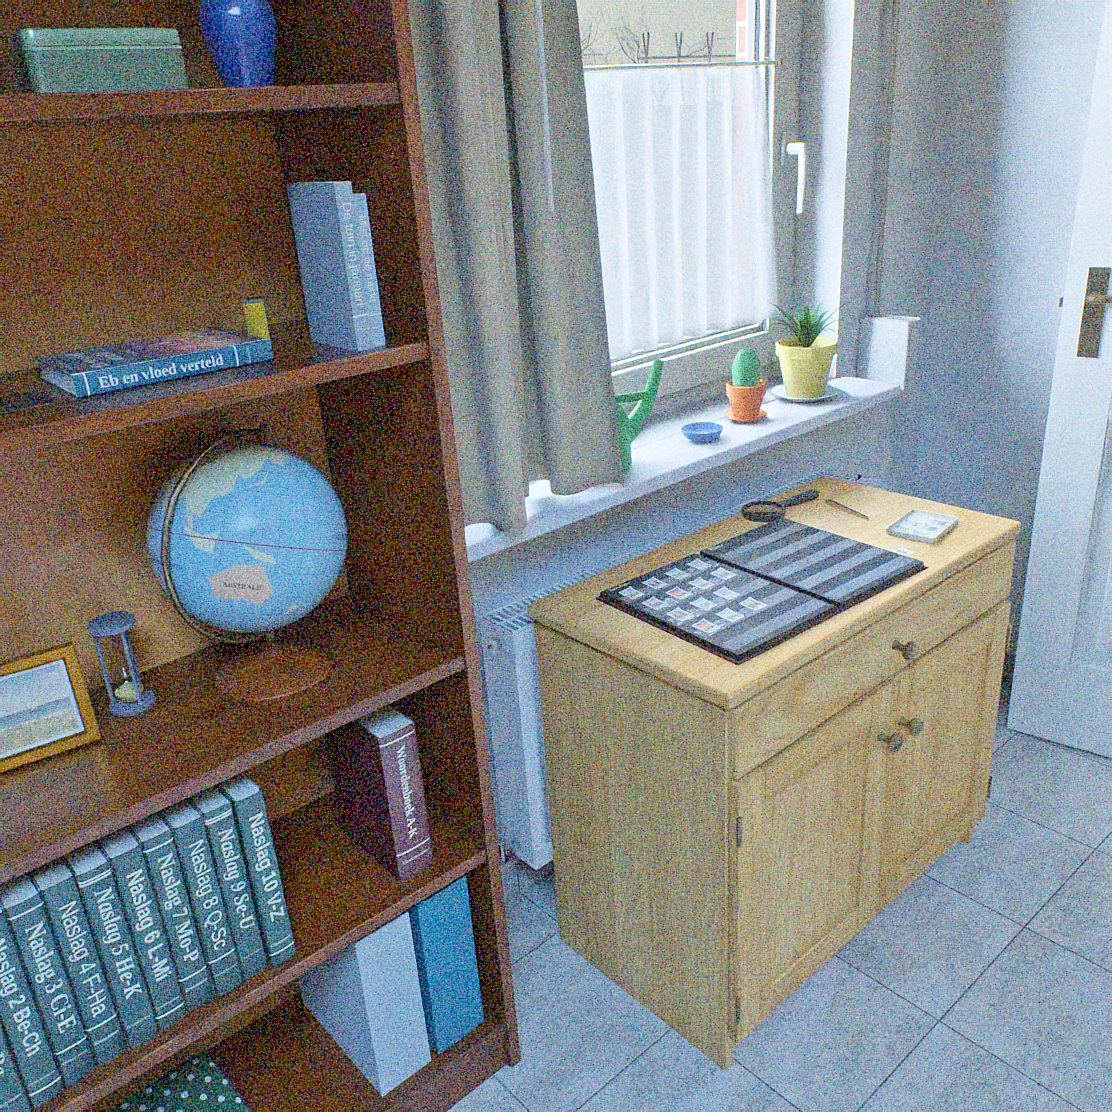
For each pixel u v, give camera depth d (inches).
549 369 62.63
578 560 76.42
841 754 63.40
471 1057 63.48
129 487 52.05
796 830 62.04
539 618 64.35
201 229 51.13
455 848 59.69
